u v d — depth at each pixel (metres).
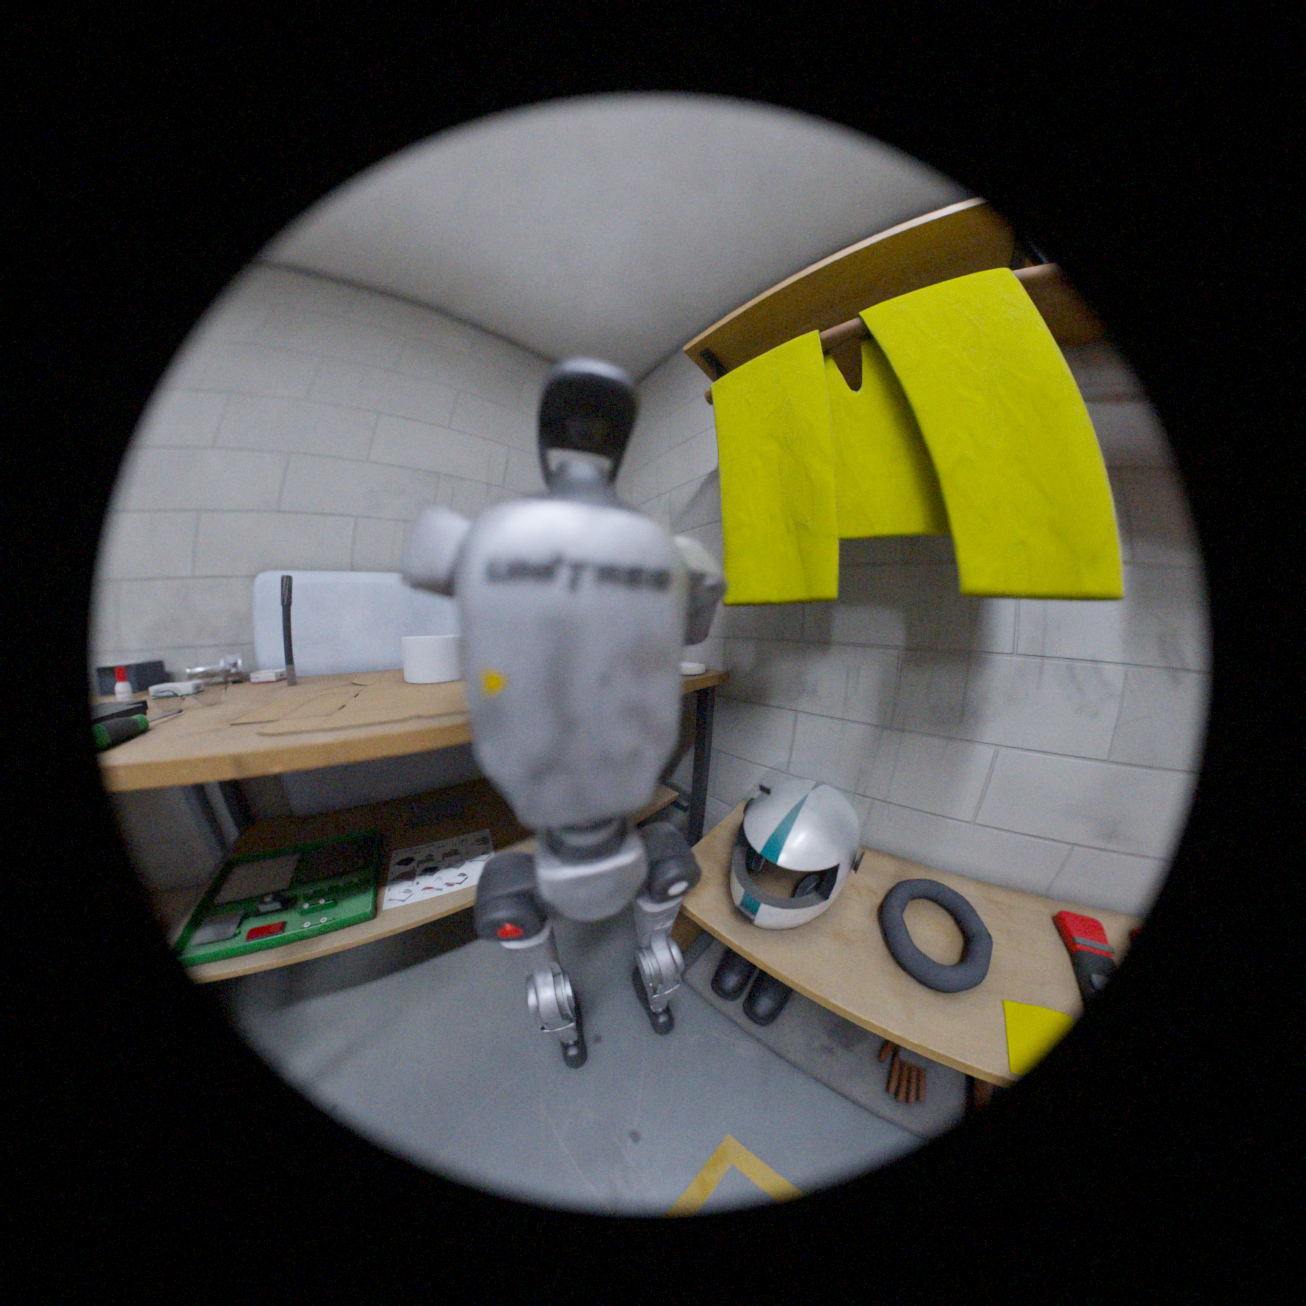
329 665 0.497
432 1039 0.223
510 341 0.709
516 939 0.220
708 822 0.903
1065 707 0.212
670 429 0.917
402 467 0.593
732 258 0.406
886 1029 0.130
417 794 0.675
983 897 0.248
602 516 0.194
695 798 0.798
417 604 0.673
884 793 0.490
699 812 0.791
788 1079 0.197
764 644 0.731
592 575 0.188
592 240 0.356
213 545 0.233
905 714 0.466
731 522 0.445
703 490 0.838
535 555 0.172
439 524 0.171
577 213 0.266
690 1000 0.425
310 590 0.442
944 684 0.403
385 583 0.597
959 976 0.136
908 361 0.188
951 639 0.390
